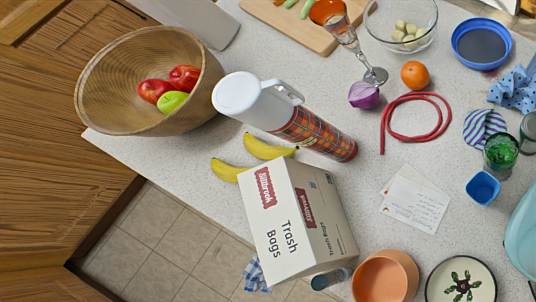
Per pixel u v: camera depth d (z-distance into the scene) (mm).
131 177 1138
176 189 465
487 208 532
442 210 517
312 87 551
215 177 480
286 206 363
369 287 459
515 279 504
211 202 468
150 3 407
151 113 466
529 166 563
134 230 1182
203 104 438
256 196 361
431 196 521
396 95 569
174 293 1141
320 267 398
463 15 644
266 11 562
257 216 355
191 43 464
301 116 351
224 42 542
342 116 543
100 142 466
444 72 596
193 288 1159
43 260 953
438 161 543
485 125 561
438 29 625
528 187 552
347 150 489
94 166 997
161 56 470
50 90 798
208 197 469
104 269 1121
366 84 515
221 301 1162
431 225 508
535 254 392
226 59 543
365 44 592
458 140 559
